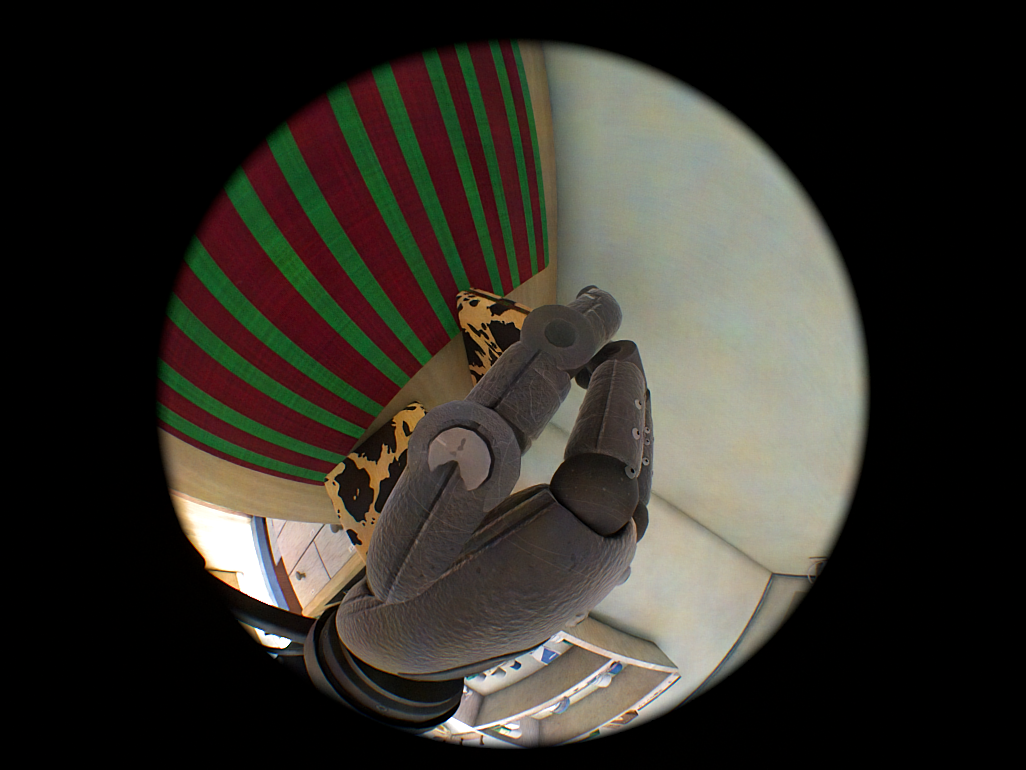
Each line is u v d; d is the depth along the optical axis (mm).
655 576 326
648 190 77
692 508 361
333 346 79
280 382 56
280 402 59
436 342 145
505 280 163
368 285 78
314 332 65
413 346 129
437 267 106
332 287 62
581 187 113
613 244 148
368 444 128
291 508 76
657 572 333
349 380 98
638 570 358
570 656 188
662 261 124
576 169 97
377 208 53
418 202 66
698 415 207
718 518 277
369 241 63
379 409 130
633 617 254
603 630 227
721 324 114
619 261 159
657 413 278
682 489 351
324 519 113
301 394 71
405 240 78
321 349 73
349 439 116
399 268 87
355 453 121
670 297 145
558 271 226
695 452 251
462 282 130
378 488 106
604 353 58
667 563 340
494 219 110
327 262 52
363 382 108
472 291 129
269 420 54
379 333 102
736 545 238
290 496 75
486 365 163
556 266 215
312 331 64
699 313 129
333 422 98
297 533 227
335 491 97
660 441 317
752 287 64
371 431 136
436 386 177
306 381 71
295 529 233
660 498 475
